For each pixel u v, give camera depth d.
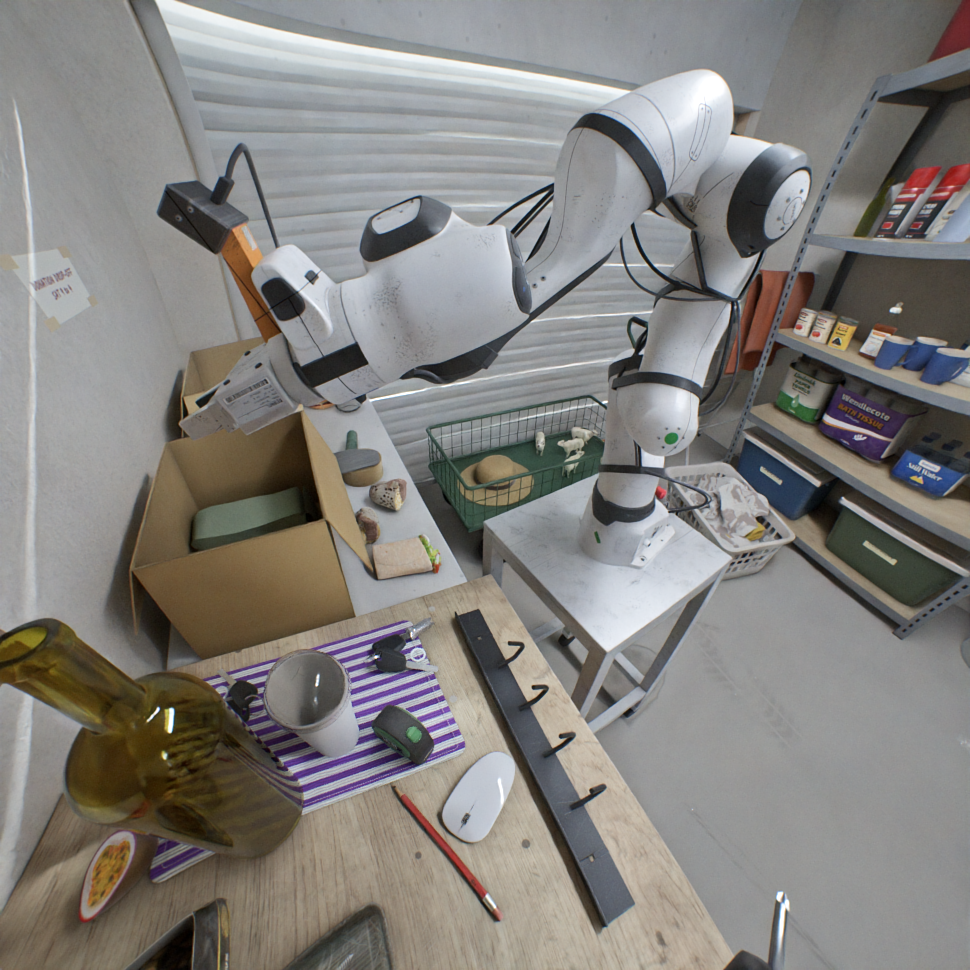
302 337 0.287
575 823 0.419
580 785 0.456
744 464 2.177
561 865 0.388
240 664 0.563
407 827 0.415
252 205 1.305
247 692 0.510
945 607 1.384
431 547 0.895
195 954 0.306
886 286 1.637
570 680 1.453
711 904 0.928
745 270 0.516
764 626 1.609
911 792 1.126
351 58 1.195
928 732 1.257
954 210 1.248
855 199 1.657
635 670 1.265
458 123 1.423
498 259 0.278
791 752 1.205
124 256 0.966
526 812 0.431
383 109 1.306
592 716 1.342
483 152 1.516
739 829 1.046
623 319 2.263
